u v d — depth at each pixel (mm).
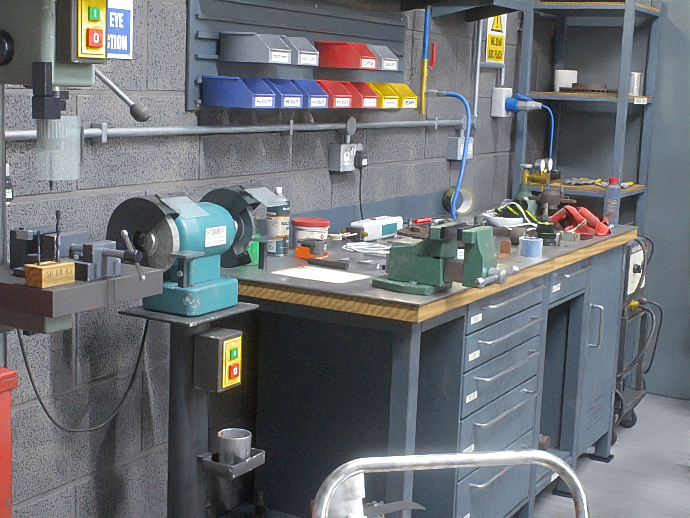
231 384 2448
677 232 5010
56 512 2569
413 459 1553
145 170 2709
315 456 3080
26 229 1954
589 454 4262
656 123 4999
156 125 2727
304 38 3021
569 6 4621
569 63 5166
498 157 4733
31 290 1795
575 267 3568
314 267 2903
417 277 2612
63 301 1796
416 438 2913
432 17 4013
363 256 3123
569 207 3864
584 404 3839
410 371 2549
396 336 2553
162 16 2701
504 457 1588
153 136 2721
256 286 2701
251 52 2824
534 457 1600
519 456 1594
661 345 5106
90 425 2637
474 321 2858
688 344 5044
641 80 4842
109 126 2579
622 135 4572
